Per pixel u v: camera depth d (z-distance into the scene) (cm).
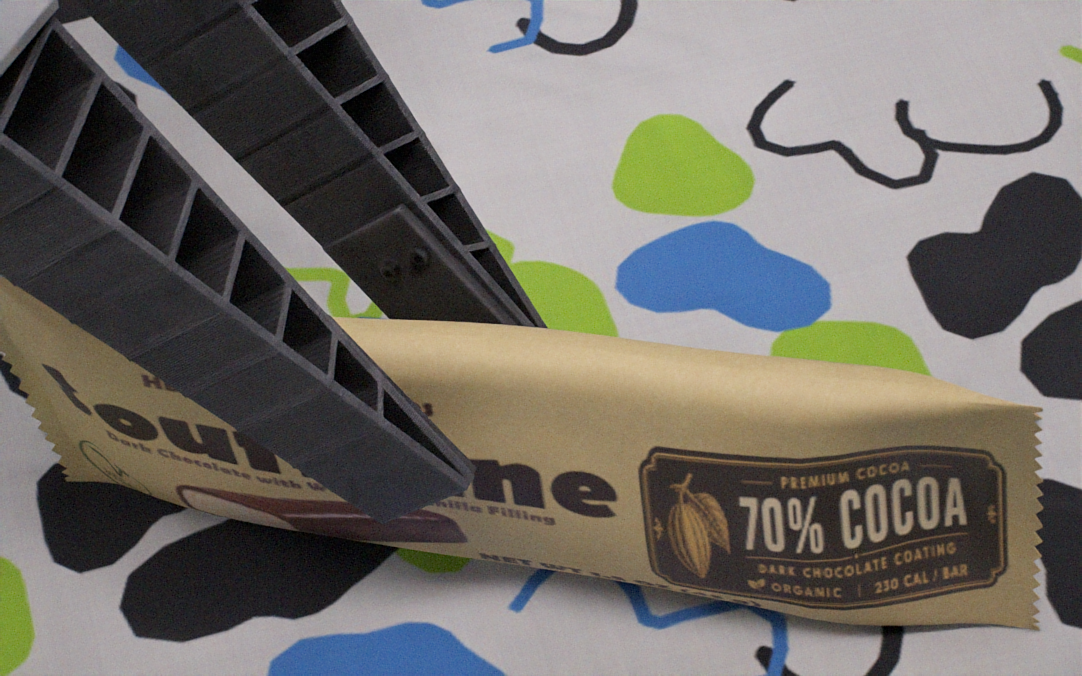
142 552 47.7
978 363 48.6
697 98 53.3
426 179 43.7
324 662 45.9
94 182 39.9
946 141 52.0
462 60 54.6
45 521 48.3
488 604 46.4
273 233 52.1
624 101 53.4
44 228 39.1
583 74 54.0
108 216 38.8
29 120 40.3
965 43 53.5
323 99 42.2
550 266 51.0
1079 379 48.2
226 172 53.2
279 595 46.9
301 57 43.8
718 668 45.1
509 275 43.9
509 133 53.2
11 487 48.9
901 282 49.9
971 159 51.6
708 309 49.9
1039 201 50.8
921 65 53.3
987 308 49.3
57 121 39.4
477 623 46.1
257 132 43.2
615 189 52.0
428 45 54.9
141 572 47.5
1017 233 50.4
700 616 45.8
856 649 45.1
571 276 50.8
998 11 54.0
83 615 47.0
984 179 51.3
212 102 43.1
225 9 41.7
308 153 43.1
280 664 46.0
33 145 39.5
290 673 45.9
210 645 46.4
